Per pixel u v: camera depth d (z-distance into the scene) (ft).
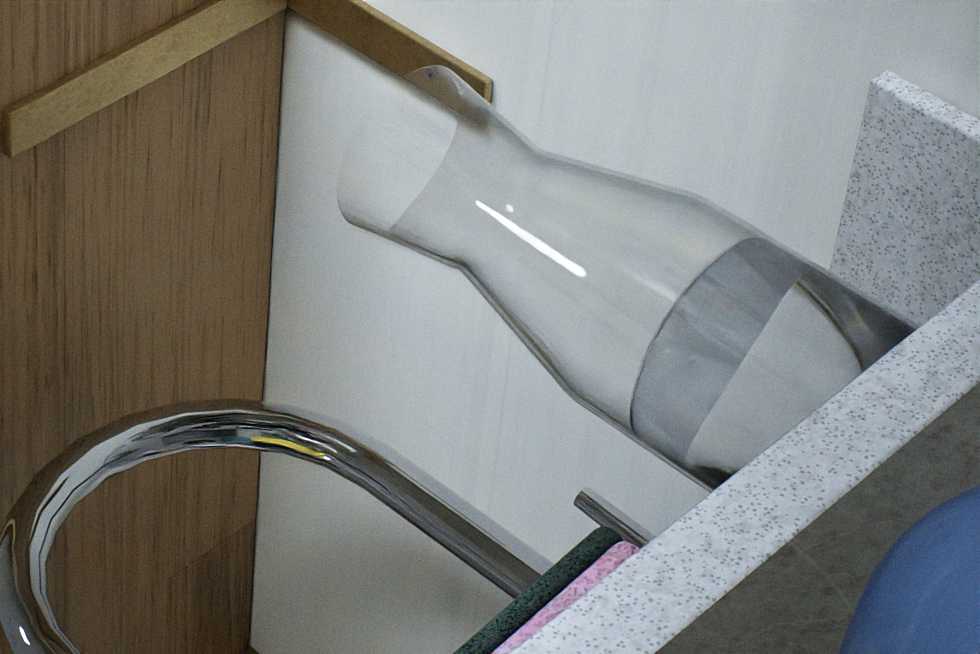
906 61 3.353
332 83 4.176
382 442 4.169
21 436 4.186
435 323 4.239
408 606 4.611
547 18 3.777
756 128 3.580
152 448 4.161
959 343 2.981
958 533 0.340
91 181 4.015
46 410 4.202
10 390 4.109
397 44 3.997
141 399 4.382
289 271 4.458
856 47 3.401
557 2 3.750
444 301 4.200
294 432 4.178
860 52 3.400
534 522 4.267
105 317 4.202
